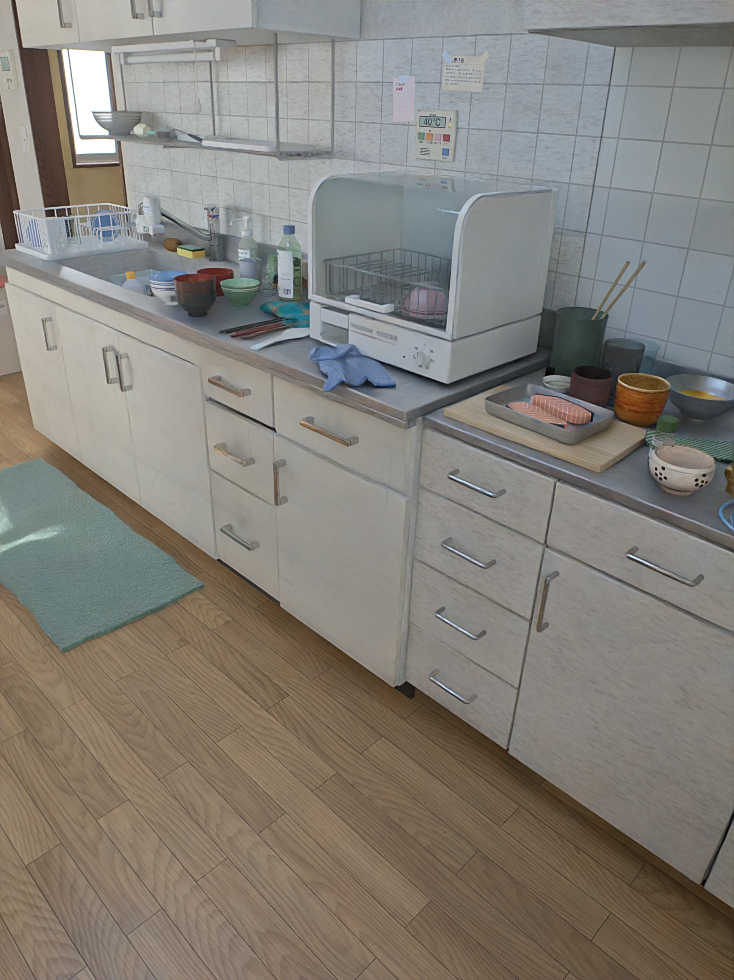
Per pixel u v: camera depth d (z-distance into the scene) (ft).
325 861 4.660
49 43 7.661
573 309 5.343
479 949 4.186
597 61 4.837
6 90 11.403
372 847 4.760
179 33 6.076
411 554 5.159
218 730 5.611
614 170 5.014
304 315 6.186
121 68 8.736
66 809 4.934
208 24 5.770
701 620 3.705
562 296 5.613
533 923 4.331
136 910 4.328
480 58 5.435
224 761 5.348
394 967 4.084
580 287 5.492
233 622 6.777
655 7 3.483
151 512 7.938
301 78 6.802
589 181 5.157
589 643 4.262
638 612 3.944
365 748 5.499
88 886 4.450
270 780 5.211
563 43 4.958
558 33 4.028
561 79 5.053
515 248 4.873
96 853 4.651
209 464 6.693
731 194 4.535
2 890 4.401
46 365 8.778
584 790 4.689
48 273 7.721
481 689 5.097
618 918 4.368
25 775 5.169
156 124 8.725
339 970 4.061
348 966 4.082
